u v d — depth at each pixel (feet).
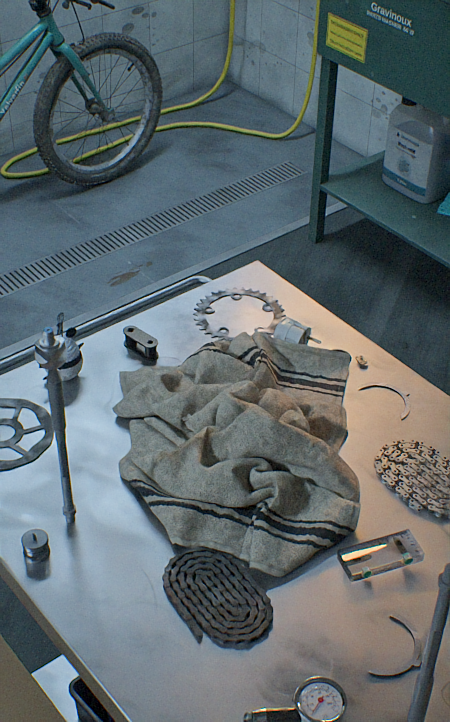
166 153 12.387
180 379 4.785
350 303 10.195
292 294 5.529
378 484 4.492
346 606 4.004
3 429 4.720
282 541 4.161
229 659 3.818
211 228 11.167
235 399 4.456
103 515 4.338
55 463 4.563
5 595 7.490
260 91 13.477
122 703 3.675
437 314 10.079
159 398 4.683
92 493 4.431
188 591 4.019
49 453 4.609
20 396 4.891
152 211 11.408
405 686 3.742
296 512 4.293
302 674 3.774
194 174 12.024
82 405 4.849
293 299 5.496
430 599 4.034
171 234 11.068
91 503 4.388
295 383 4.964
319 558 4.180
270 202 11.582
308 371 5.032
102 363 5.080
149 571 4.120
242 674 3.771
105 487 4.458
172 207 11.466
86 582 4.075
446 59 8.513
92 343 5.196
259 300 5.485
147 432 4.627
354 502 4.292
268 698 3.698
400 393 4.929
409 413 4.837
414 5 8.557
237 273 5.668
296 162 12.266
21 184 11.804
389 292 10.341
